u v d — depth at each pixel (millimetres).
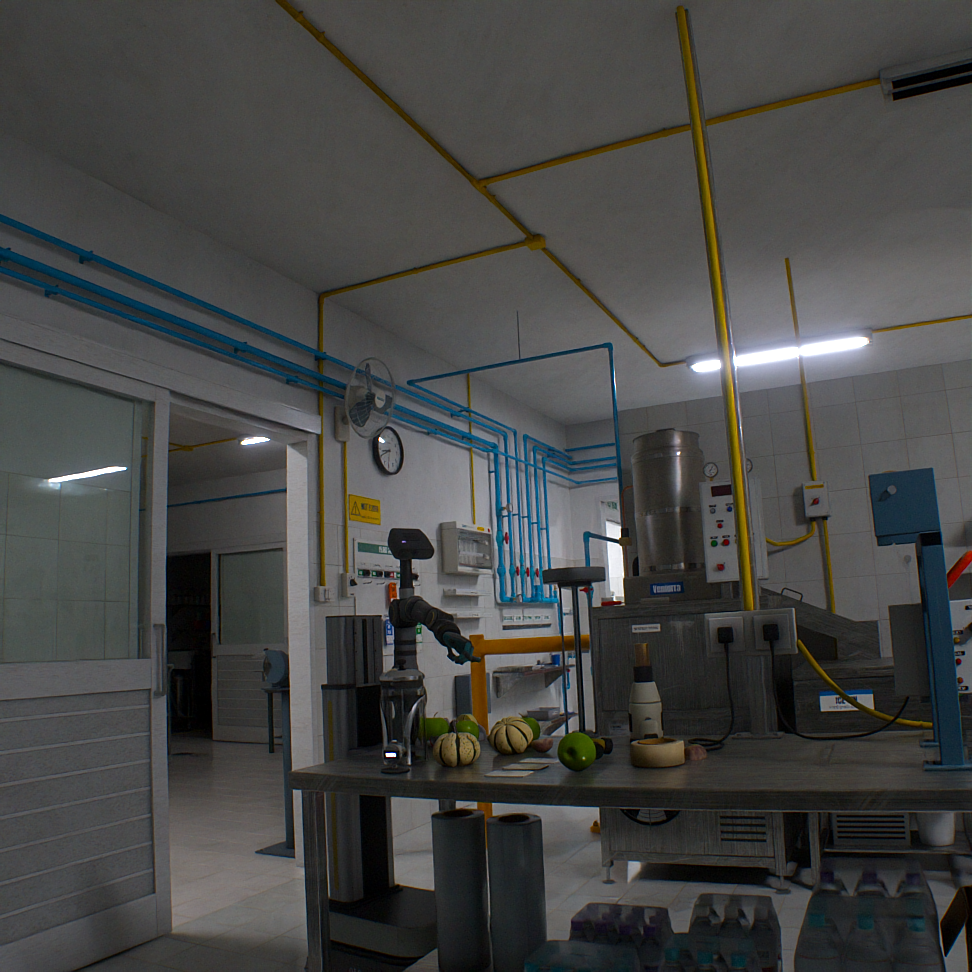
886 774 1428
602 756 1879
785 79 2710
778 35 2485
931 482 1515
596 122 2953
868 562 3819
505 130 2985
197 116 2773
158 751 3015
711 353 5679
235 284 3796
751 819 3220
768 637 1980
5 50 2345
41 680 2614
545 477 6821
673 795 1466
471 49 2526
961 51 2538
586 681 7167
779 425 4085
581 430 7502
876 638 3524
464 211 3584
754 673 2045
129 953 2734
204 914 3160
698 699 3380
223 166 3103
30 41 2319
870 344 5356
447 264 4057
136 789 2909
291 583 4085
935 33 2464
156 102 2673
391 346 5005
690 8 2364
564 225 3754
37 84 2516
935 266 4287
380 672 2776
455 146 3075
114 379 3040
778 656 3473
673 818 3354
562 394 6558
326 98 2733
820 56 2586
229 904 3289
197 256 3584
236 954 2739
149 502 3155
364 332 4753
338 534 4312
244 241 3735
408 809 4576
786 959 2491
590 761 1676
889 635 3734
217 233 3639
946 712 1440
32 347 2713
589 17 2397
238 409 3636
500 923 1986
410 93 2736
